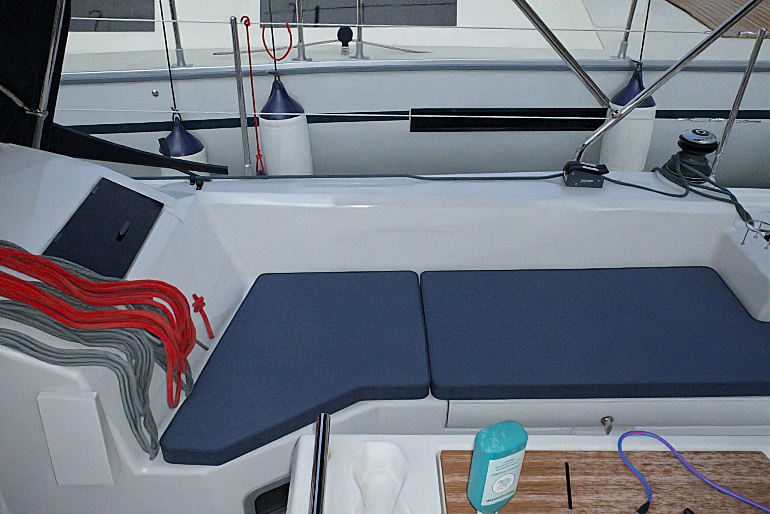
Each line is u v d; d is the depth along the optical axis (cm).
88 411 135.5
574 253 218.0
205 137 294.2
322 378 169.8
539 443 116.0
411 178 222.4
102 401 139.9
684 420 179.8
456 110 297.6
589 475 110.7
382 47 307.8
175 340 146.9
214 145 297.9
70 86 274.9
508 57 300.2
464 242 214.3
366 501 110.7
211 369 171.8
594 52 310.1
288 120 274.2
